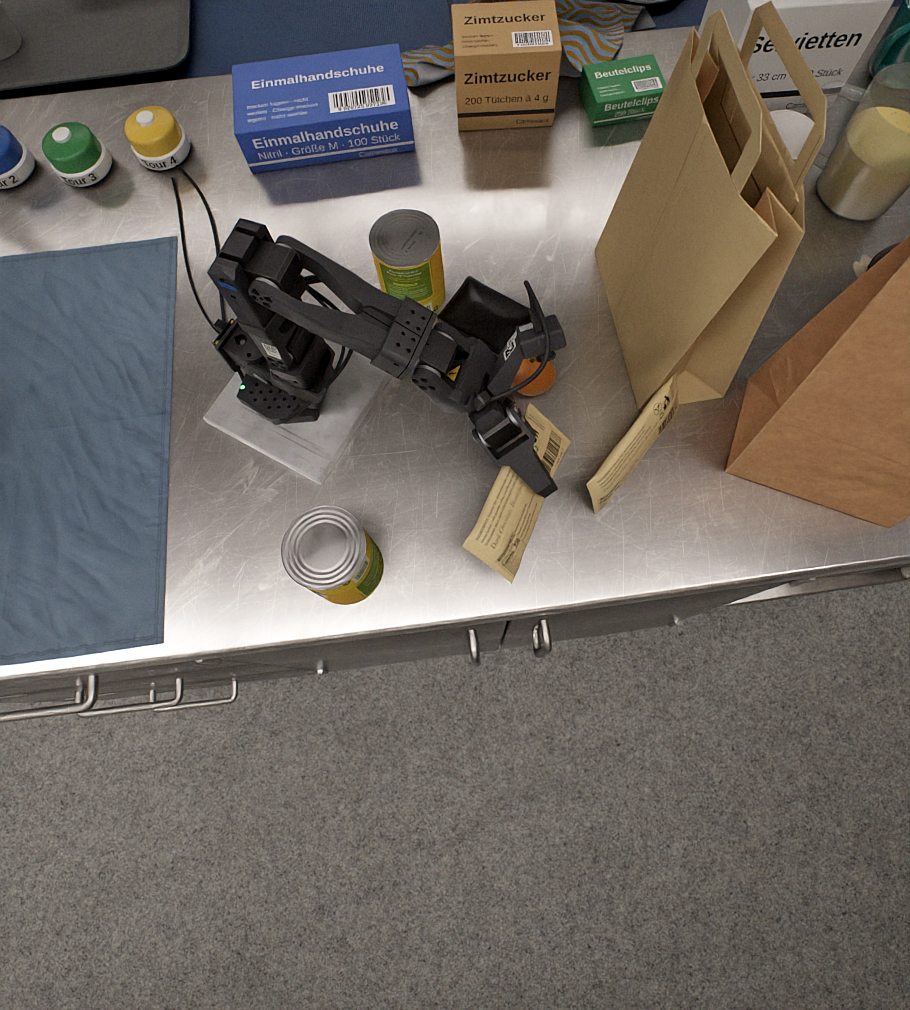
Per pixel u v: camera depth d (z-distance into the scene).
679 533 0.653
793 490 0.657
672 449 0.685
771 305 0.744
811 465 0.609
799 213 0.453
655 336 0.635
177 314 0.749
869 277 0.466
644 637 1.486
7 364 0.729
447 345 0.493
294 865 1.334
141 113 0.783
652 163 0.592
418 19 0.972
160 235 0.789
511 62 0.750
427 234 0.661
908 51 0.809
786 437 0.588
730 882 1.314
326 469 0.666
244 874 1.329
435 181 0.812
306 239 0.784
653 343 0.642
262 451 0.675
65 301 0.757
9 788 1.389
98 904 1.312
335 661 1.036
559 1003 1.247
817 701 1.433
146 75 0.939
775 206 0.457
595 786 1.380
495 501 0.546
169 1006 1.251
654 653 1.474
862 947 1.272
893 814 1.353
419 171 0.818
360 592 0.600
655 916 1.295
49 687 0.837
